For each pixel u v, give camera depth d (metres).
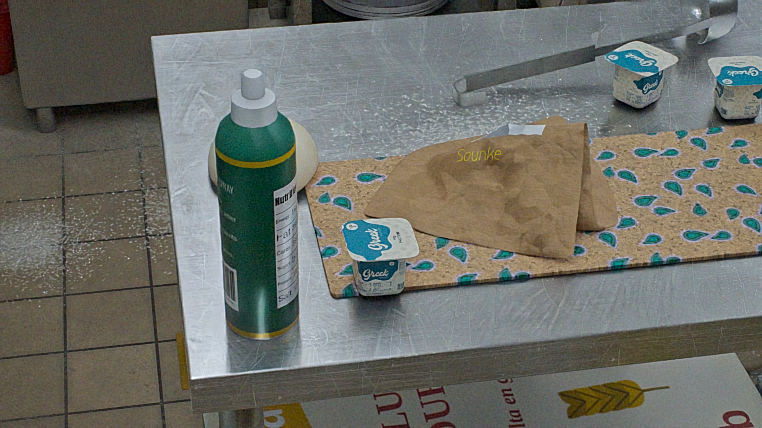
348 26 1.721
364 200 1.424
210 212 1.412
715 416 1.731
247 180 1.159
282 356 1.244
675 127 1.552
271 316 1.244
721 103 1.556
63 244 2.782
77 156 3.028
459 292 1.318
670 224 1.400
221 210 1.197
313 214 1.404
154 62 1.646
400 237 1.291
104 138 3.085
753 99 1.546
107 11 2.937
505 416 1.734
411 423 1.732
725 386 1.773
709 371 1.793
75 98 3.040
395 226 1.305
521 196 1.369
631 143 1.515
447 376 1.271
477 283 1.329
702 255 1.361
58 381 2.471
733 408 1.743
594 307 1.304
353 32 1.709
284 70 1.635
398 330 1.274
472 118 1.559
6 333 2.569
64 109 3.177
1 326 2.584
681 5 1.736
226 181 1.169
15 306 2.630
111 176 2.971
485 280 1.328
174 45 1.677
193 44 1.680
